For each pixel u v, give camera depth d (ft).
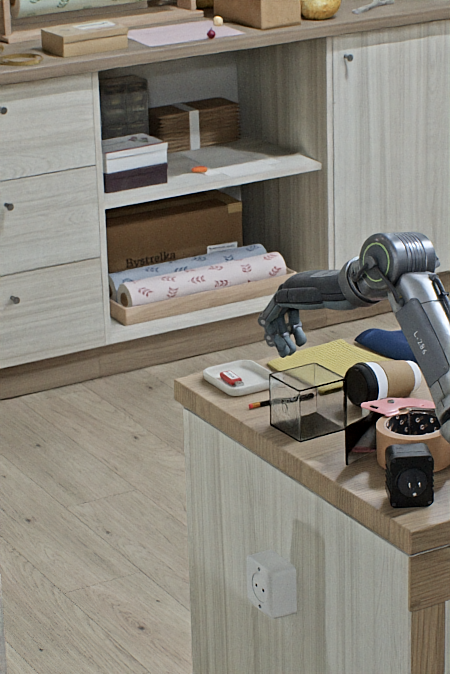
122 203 17.752
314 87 18.538
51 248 17.397
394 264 8.151
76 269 17.581
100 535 15.150
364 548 8.488
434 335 8.057
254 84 19.502
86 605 14.102
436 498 8.424
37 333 17.572
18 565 14.716
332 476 8.663
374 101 18.648
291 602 9.105
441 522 8.212
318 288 8.522
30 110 16.913
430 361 8.063
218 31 17.894
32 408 17.570
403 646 8.363
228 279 18.695
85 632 13.733
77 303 17.686
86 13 18.749
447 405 7.949
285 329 8.930
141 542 15.018
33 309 17.483
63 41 16.984
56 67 16.827
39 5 17.756
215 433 9.509
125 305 18.394
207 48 17.500
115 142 18.133
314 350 10.039
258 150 19.172
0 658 7.957
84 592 14.287
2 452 16.679
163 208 19.258
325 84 18.360
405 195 19.144
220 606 9.832
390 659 8.479
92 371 18.149
